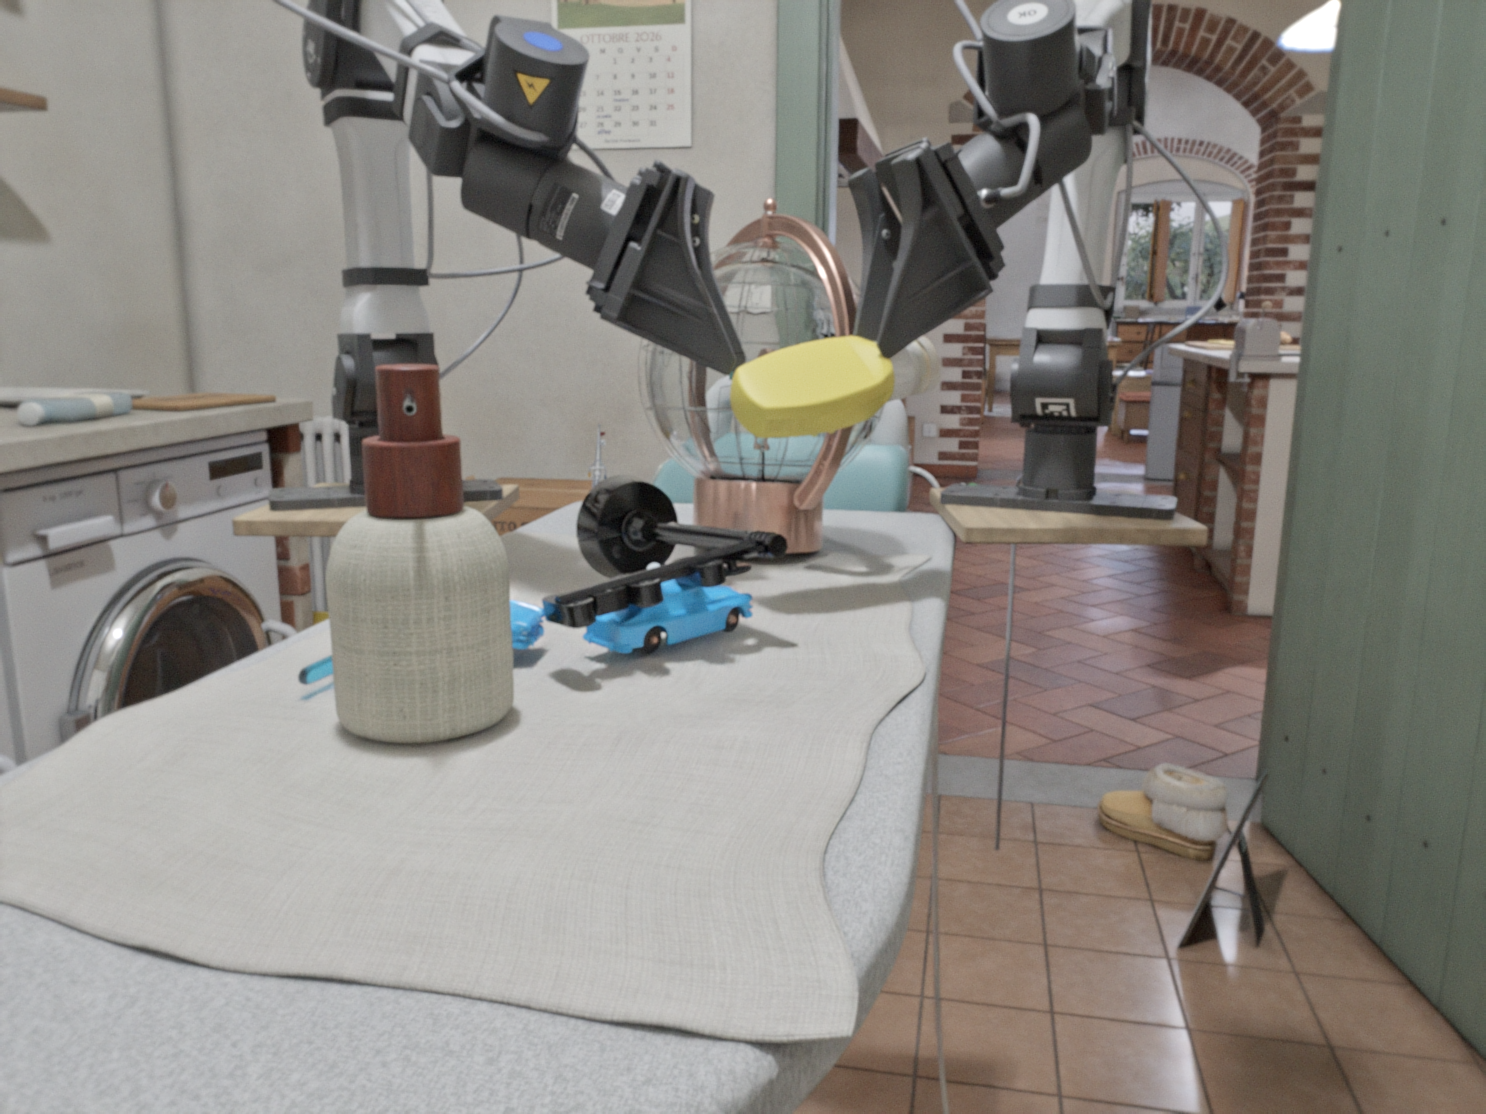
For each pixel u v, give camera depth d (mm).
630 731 524
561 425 2620
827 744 513
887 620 716
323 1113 280
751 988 327
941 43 6968
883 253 767
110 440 1625
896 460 1121
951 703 3215
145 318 2618
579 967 338
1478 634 1713
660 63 2411
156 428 1715
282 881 390
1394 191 1960
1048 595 4428
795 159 2385
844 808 448
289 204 2645
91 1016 317
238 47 2595
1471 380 1738
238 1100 284
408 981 332
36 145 2297
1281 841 2361
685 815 442
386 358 988
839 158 4528
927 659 647
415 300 994
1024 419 1023
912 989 1865
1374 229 2024
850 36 7064
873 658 635
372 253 971
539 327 2584
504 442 2656
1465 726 1743
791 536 863
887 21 7004
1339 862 2121
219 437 1953
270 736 520
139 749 504
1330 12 4271
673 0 2381
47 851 409
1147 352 1030
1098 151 1001
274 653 646
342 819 437
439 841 419
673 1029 313
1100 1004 1828
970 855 2323
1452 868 1772
